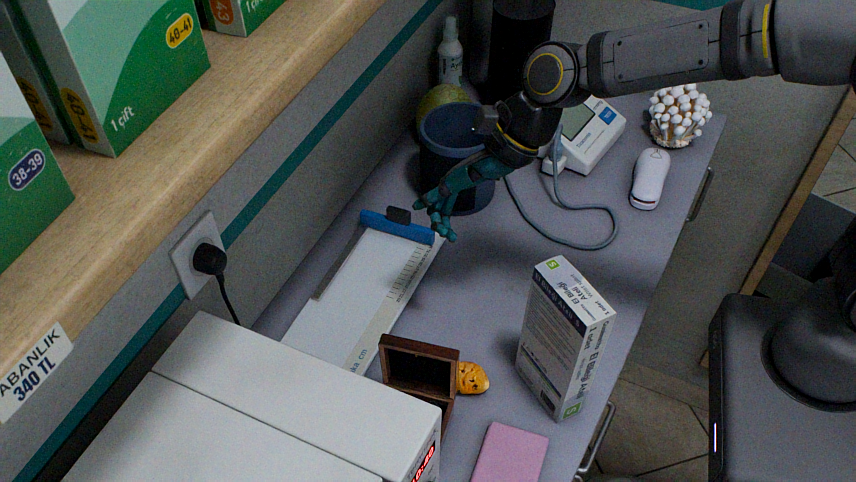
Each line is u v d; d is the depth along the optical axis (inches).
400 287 41.71
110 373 32.36
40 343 14.99
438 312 41.09
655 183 42.89
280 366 29.23
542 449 35.13
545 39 43.96
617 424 74.01
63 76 16.02
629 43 25.06
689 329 66.05
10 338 14.88
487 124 27.57
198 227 33.27
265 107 18.77
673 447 71.93
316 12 20.35
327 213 44.98
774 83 44.96
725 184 52.58
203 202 33.39
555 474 35.03
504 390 37.87
